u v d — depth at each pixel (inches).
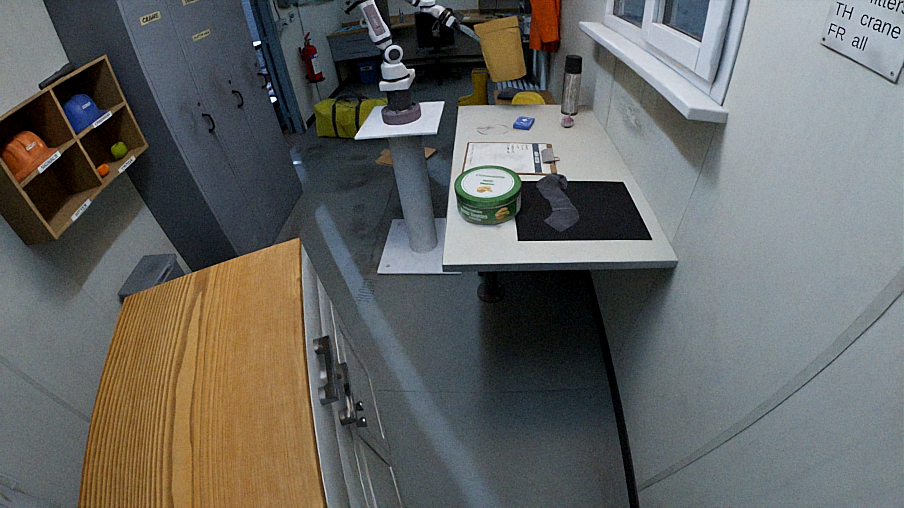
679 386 33.23
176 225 63.04
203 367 25.95
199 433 21.90
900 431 8.99
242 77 65.73
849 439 12.11
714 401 26.66
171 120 47.46
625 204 40.50
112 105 40.68
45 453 30.87
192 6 46.00
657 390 38.35
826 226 15.03
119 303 51.92
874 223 11.52
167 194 57.10
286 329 28.50
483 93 125.85
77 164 35.69
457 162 48.78
